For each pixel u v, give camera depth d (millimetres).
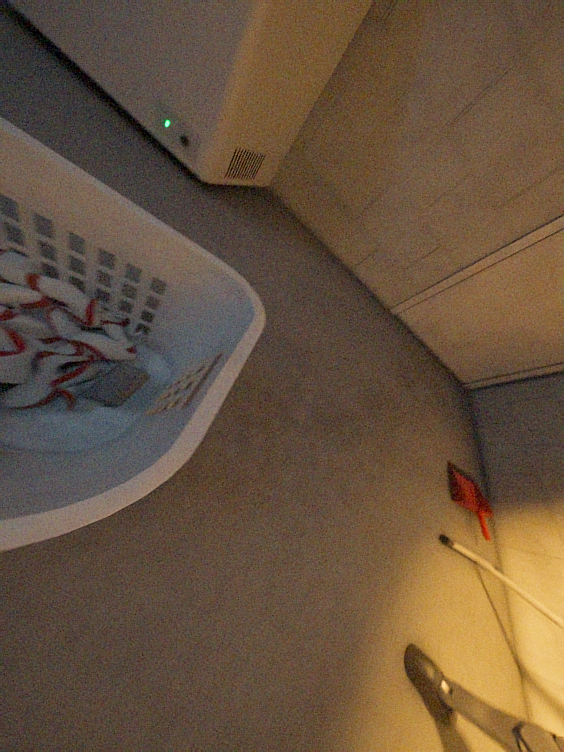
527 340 1280
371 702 416
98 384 334
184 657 305
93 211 250
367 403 832
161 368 446
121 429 368
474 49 674
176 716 281
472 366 1536
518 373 1447
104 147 611
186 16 499
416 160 887
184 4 487
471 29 652
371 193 1010
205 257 282
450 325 1365
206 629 329
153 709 273
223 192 869
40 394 296
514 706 620
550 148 762
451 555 740
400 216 1038
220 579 363
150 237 267
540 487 1007
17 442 297
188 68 559
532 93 697
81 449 330
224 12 478
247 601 372
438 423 1132
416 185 941
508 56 665
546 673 669
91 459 253
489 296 1173
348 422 721
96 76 631
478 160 834
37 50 618
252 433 507
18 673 234
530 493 1012
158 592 317
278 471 504
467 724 512
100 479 169
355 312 1115
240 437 486
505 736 375
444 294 1240
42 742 226
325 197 1079
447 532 782
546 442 1124
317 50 625
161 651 296
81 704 247
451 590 669
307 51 607
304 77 670
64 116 576
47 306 310
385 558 576
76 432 335
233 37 499
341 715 381
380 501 654
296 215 1181
